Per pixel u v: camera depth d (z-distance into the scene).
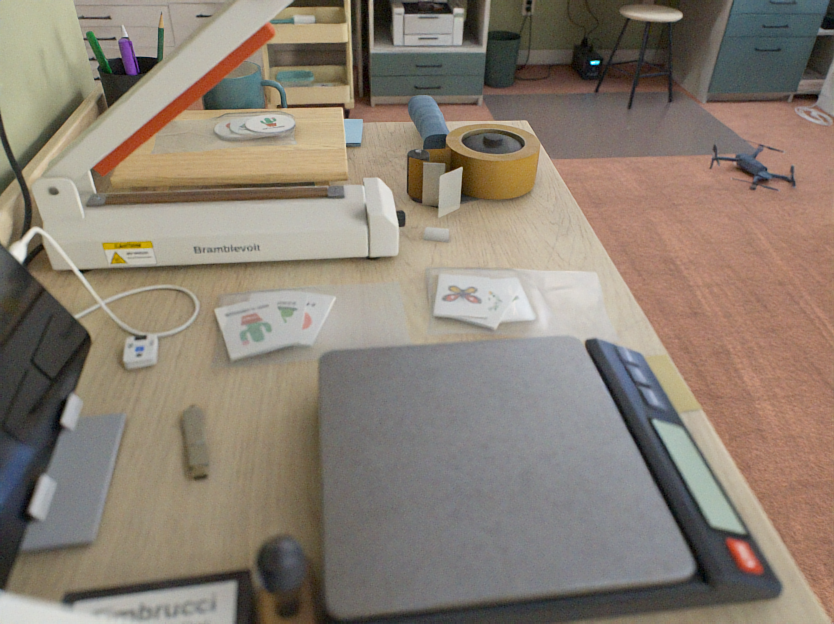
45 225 0.617
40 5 0.786
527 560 0.361
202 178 0.686
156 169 0.692
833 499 1.571
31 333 0.459
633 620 0.377
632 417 0.456
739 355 1.987
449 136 0.802
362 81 3.925
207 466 0.458
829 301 2.221
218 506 0.432
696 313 2.151
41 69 0.783
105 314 0.592
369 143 0.910
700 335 2.060
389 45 3.471
